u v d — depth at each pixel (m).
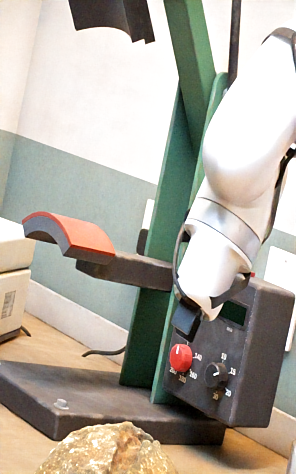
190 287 0.980
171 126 1.467
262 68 0.968
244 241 0.992
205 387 1.373
